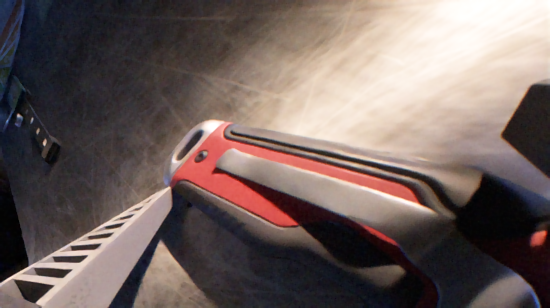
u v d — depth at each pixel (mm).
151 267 113
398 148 55
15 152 300
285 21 74
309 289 66
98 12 160
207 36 95
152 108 117
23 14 299
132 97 129
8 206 2060
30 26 275
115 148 139
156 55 116
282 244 60
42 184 224
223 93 89
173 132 106
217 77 91
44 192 220
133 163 126
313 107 68
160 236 109
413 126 53
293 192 57
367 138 59
